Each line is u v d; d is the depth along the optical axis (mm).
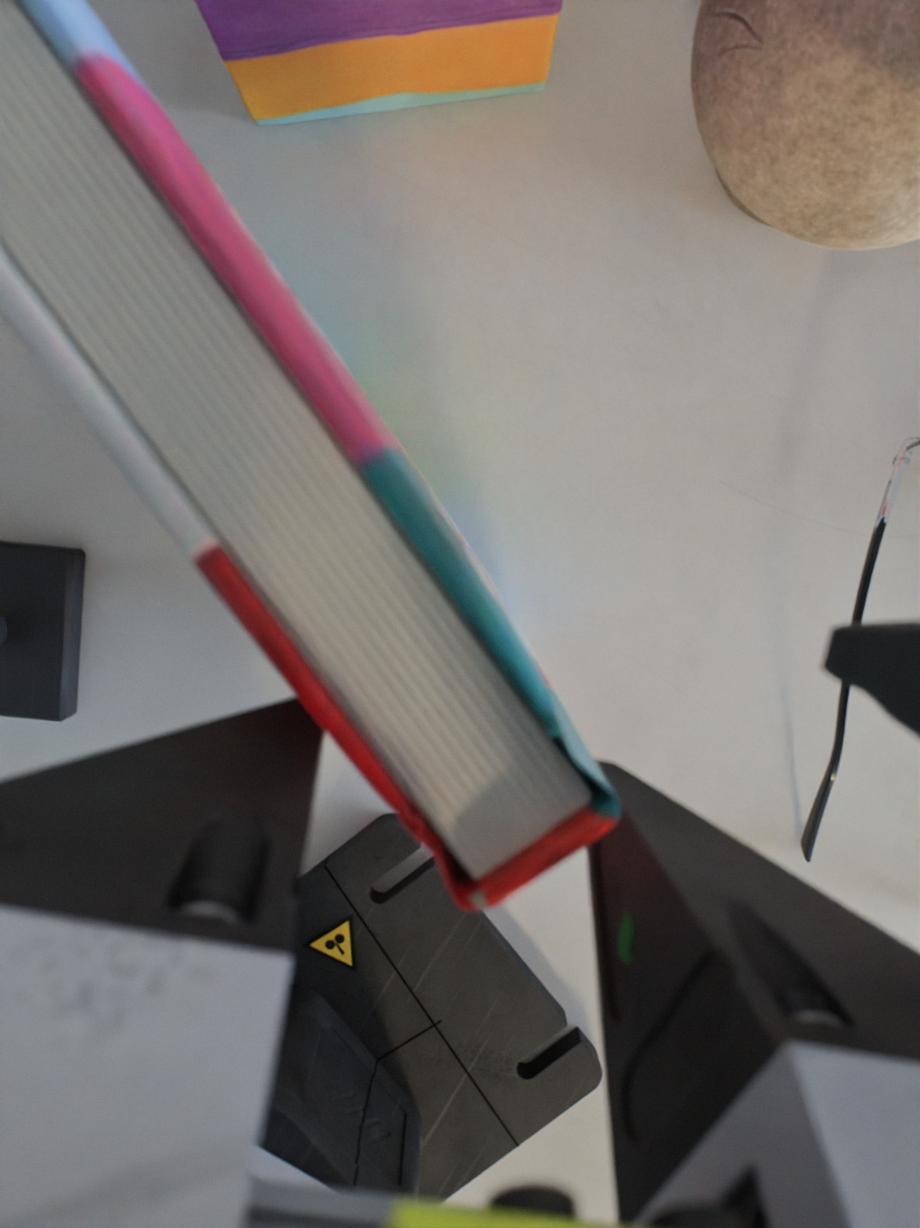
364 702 109
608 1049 106
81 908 67
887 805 321
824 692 316
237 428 105
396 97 281
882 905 325
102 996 59
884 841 322
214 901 72
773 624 313
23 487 303
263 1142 250
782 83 211
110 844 77
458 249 297
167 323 104
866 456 307
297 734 113
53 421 301
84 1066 55
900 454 278
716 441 306
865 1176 65
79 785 85
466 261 298
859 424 306
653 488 307
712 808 320
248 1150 54
